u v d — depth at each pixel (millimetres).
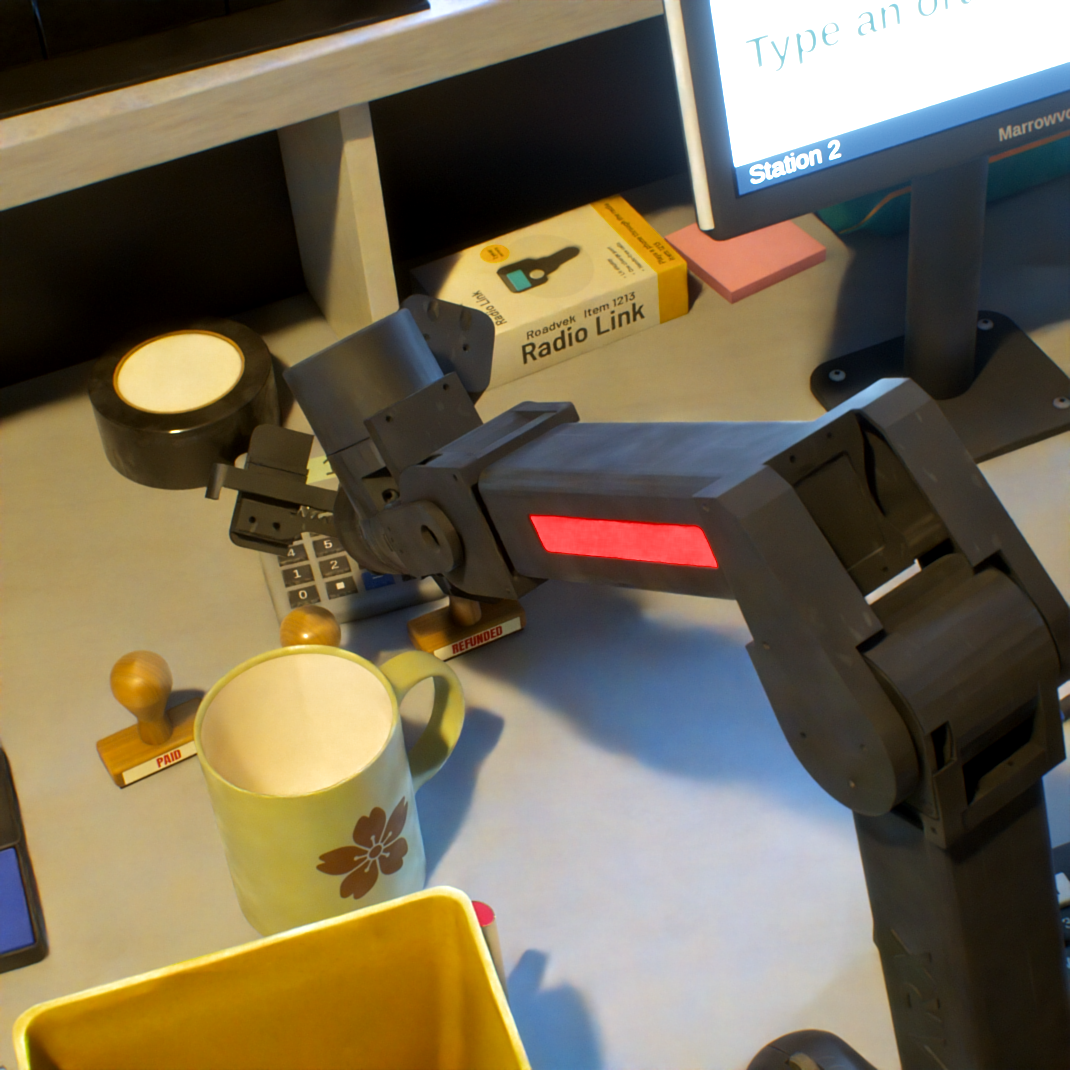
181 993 940
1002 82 1161
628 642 1270
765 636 737
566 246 1470
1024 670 734
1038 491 1333
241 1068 973
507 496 882
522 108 1522
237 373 1394
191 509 1378
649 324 1466
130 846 1192
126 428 1365
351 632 1293
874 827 777
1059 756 760
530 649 1272
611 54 1526
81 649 1299
